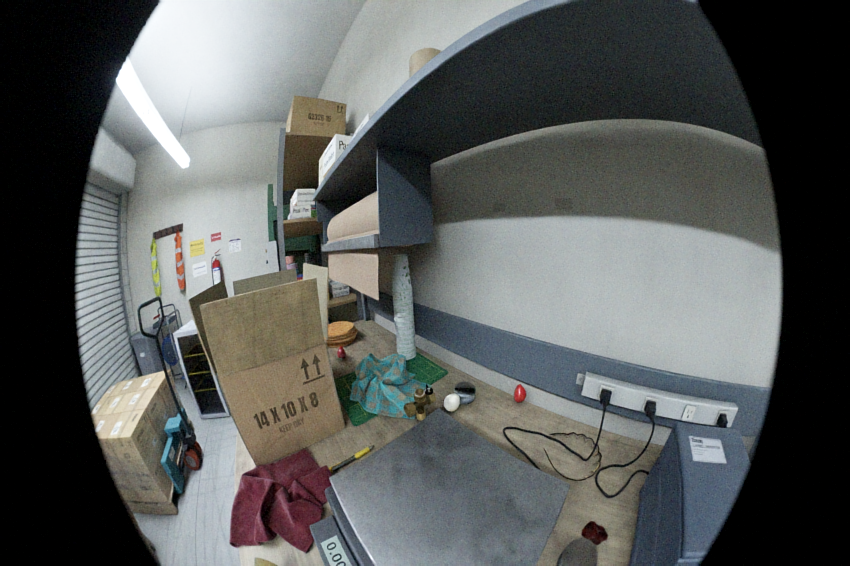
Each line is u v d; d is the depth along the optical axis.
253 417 0.281
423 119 0.372
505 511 0.206
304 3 0.708
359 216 0.624
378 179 0.475
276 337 0.323
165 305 1.149
